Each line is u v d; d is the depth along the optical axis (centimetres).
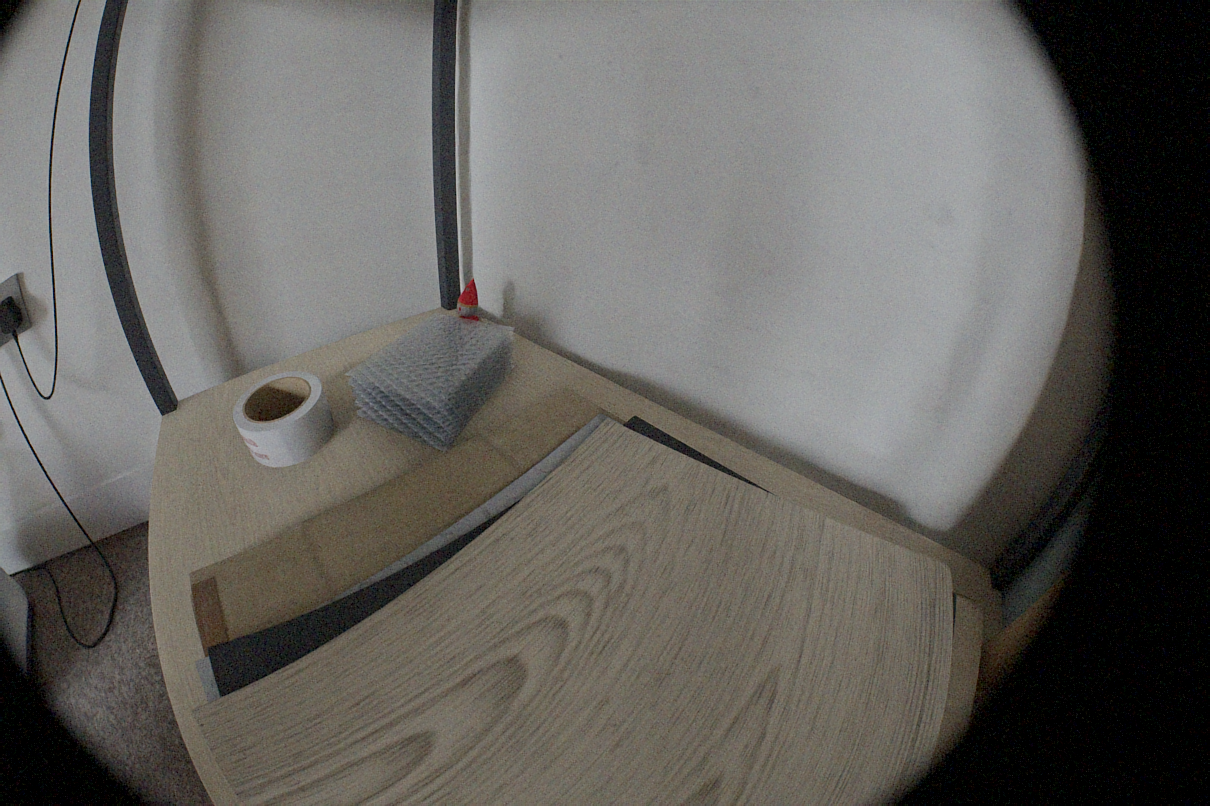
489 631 13.8
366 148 47.2
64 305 18.0
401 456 30.3
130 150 20.5
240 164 34.3
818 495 22.9
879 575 11.0
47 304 15.1
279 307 46.5
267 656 9.8
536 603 15.4
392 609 14.4
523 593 16.0
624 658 12.0
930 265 14.3
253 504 22.6
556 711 9.6
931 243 13.7
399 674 10.9
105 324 24.6
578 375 43.3
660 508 21.0
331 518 20.6
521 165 46.9
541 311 53.9
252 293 42.5
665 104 29.0
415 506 22.6
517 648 12.9
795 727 5.1
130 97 16.8
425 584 16.1
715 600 14.1
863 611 9.4
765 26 17.5
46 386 15.9
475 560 17.9
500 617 14.6
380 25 38.2
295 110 36.6
